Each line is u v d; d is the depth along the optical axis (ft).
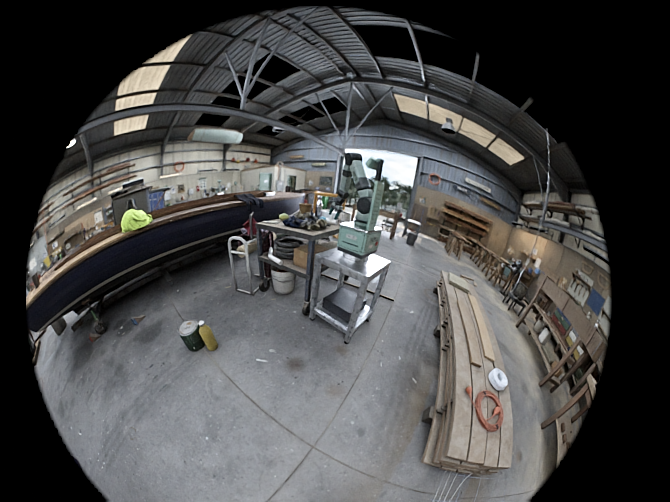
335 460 2.056
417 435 2.339
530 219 8.275
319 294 6.107
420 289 7.345
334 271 7.774
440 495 1.106
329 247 5.722
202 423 2.183
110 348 2.519
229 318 4.616
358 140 22.122
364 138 21.374
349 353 4.090
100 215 8.682
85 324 2.517
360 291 3.380
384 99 11.240
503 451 0.871
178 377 2.798
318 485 1.649
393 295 6.592
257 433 2.314
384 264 3.768
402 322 5.242
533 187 6.632
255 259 8.136
